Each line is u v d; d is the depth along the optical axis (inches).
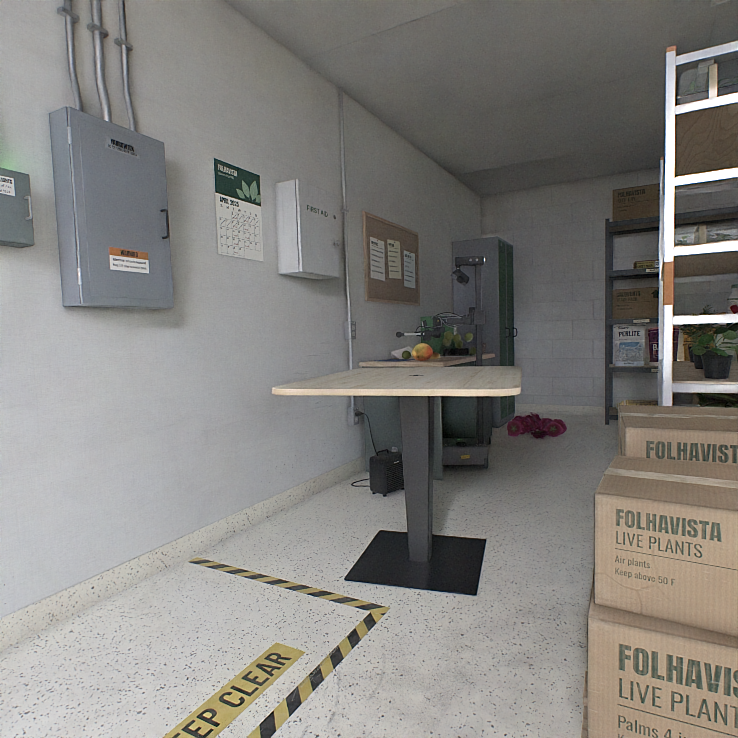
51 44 64.16
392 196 148.78
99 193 65.43
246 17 94.98
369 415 131.72
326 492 116.70
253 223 96.59
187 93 82.97
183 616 65.89
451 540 86.75
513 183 206.54
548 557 79.79
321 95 116.54
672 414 49.68
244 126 94.61
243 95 94.33
